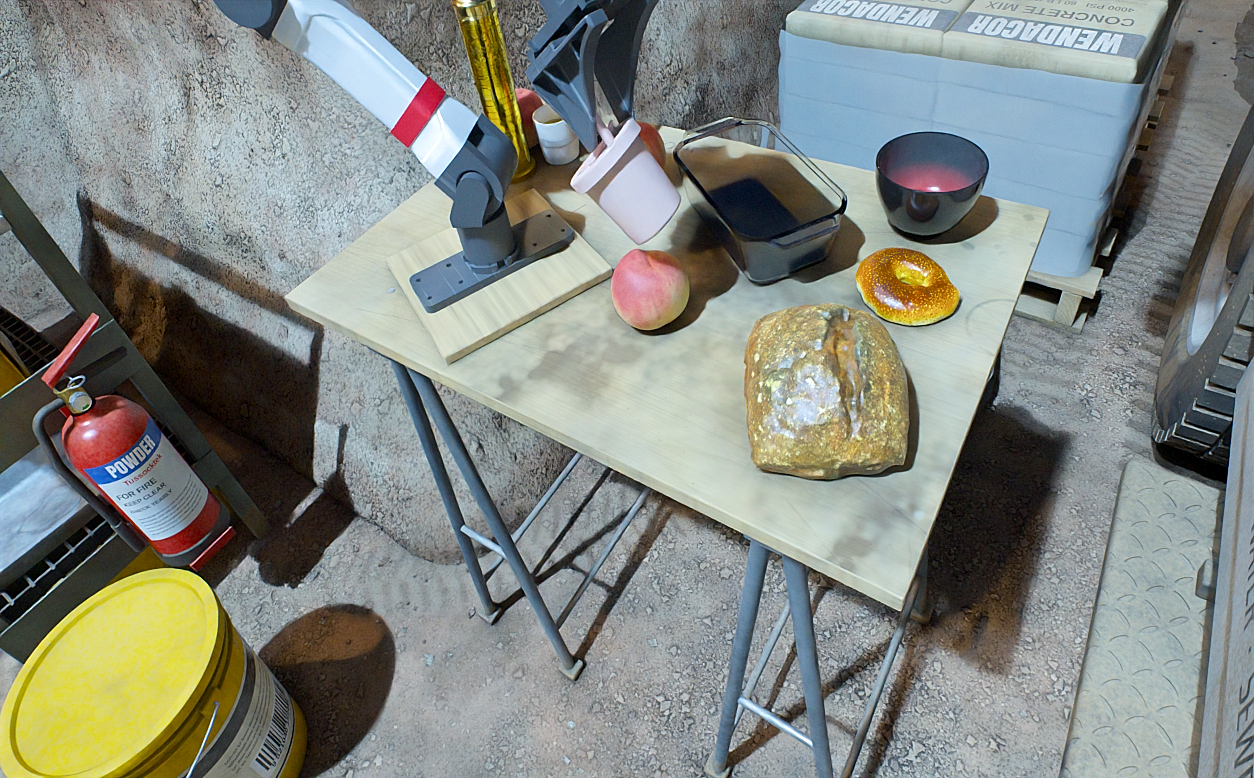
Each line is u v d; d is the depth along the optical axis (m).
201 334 1.948
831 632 1.375
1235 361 1.146
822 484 0.627
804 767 1.226
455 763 1.300
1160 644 0.895
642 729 1.299
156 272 2.074
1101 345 1.765
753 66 2.437
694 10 2.194
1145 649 0.893
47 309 2.441
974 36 1.609
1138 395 1.653
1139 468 1.062
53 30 2.173
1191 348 1.445
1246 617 0.680
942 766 1.201
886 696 1.285
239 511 1.613
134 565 1.482
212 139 1.746
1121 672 0.879
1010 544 1.448
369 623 1.508
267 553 1.660
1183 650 0.887
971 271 0.786
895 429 0.594
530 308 0.817
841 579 0.581
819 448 0.595
